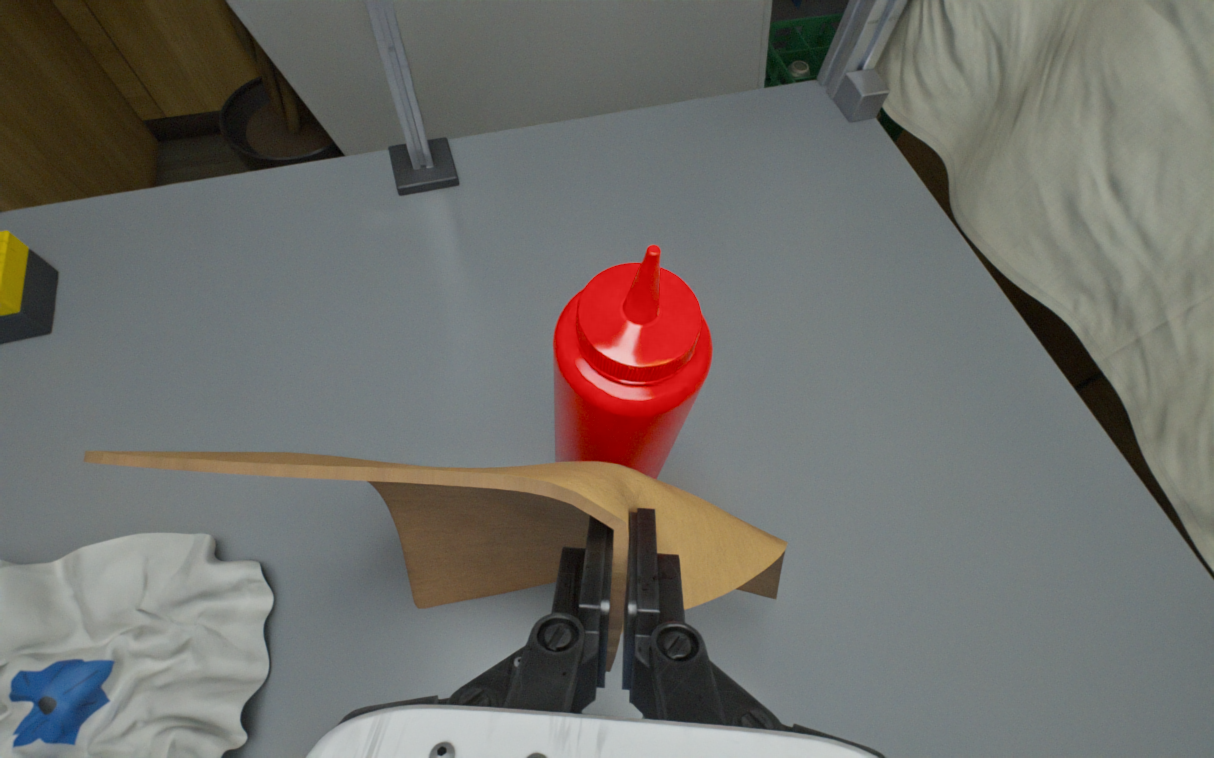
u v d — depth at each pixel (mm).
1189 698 413
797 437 486
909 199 618
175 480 439
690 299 257
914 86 634
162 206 555
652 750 91
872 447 486
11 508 423
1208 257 439
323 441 460
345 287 526
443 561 406
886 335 538
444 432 469
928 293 562
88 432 452
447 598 408
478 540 400
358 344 501
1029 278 560
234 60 1510
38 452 443
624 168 613
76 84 1316
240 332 499
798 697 399
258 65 1205
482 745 91
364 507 439
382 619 405
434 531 399
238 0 881
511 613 412
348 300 520
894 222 602
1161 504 699
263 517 431
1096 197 482
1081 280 526
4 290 448
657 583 140
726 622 417
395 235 556
